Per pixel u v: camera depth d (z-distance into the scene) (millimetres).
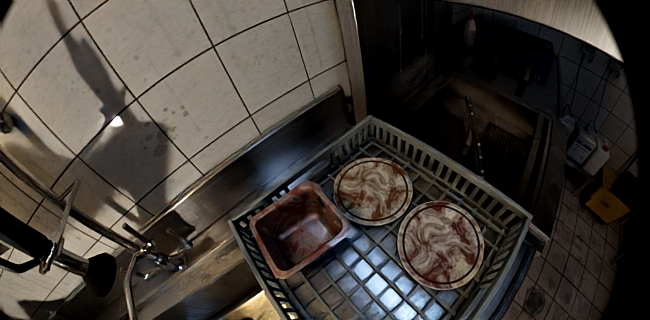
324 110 611
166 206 476
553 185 312
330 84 598
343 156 589
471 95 731
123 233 428
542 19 106
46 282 275
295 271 331
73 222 312
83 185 305
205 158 490
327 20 463
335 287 379
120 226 414
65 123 230
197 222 550
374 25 421
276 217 451
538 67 617
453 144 655
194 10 291
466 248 332
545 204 300
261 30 392
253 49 409
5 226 62
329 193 535
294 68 498
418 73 655
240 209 599
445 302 297
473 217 381
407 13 455
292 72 502
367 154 582
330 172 582
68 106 222
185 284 474
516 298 666
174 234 447
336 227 422
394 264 385
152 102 340
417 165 502
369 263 392
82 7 155
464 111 740
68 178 273
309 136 635
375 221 437
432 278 321
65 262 125
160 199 462
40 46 131
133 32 245
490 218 351
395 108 670
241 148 541
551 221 270
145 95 323
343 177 542
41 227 244
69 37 166
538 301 574
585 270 461
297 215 485
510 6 133
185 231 538
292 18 412
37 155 202
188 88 374
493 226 337
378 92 574
